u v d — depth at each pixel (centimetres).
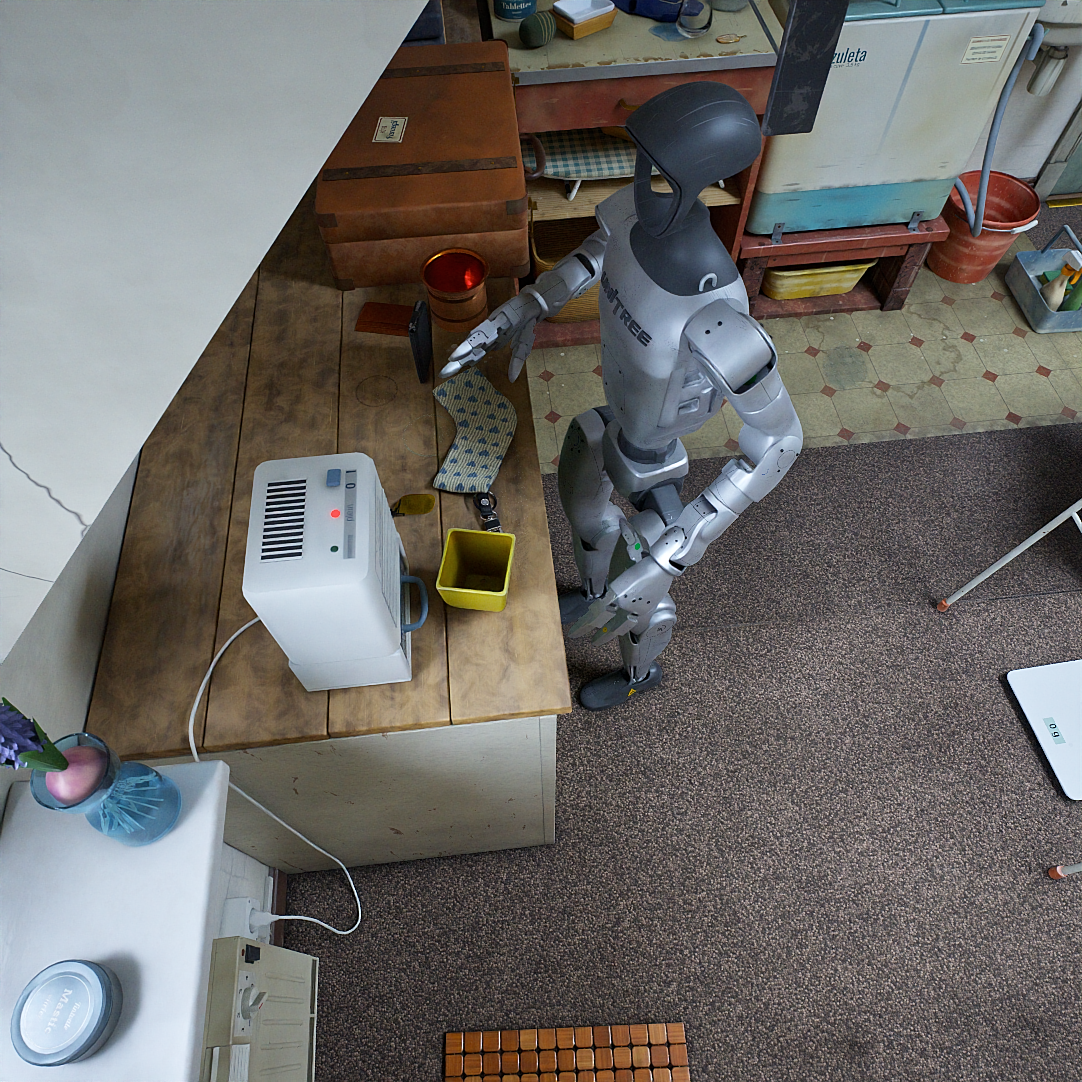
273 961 117.4
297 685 97.5
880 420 225.4
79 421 38.0
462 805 130.3
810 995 151.1
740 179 205.3
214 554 107.8
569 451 141.2
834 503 211.0
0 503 42.6
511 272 135.1
